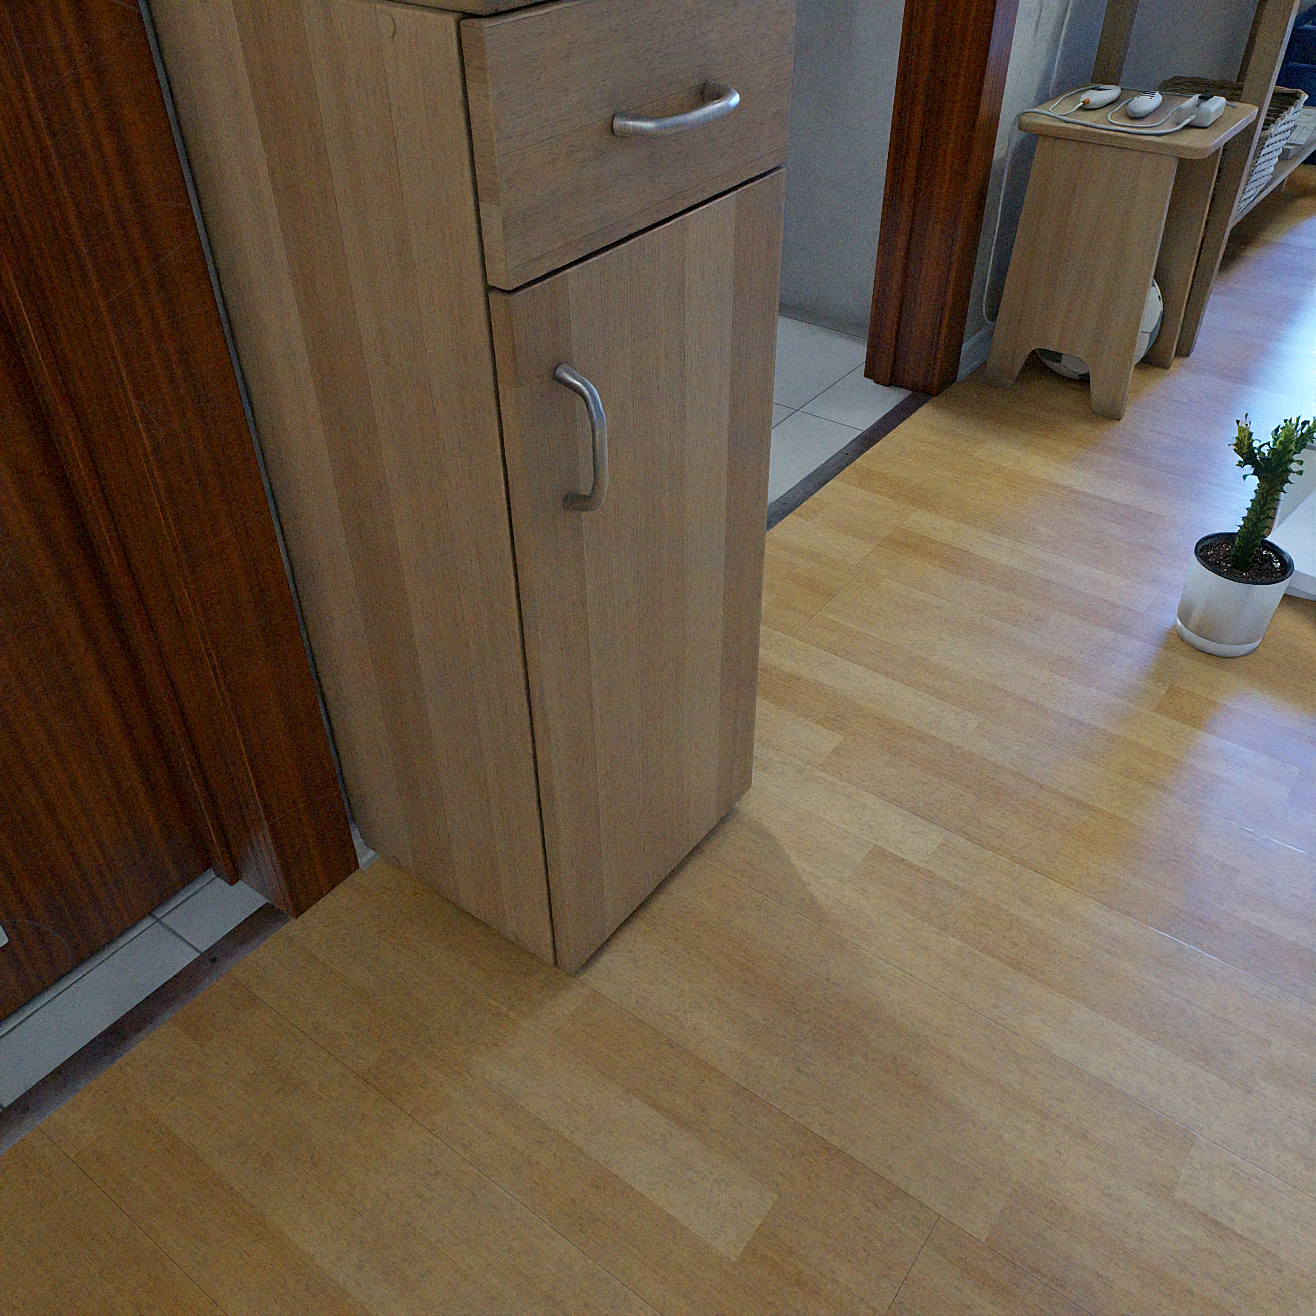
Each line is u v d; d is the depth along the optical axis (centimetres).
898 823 128.1
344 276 77.0
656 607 96.8
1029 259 194.9
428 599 90.9
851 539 172.1
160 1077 105.0
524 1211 95.4
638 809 108.1
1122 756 136.1
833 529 174.2
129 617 100.8
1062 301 195.2
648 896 120.4
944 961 114.0
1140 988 111.5
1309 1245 93.2
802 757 136.3
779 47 81.8
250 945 115.8
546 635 85.3
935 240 192.5
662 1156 98.9
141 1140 100.5
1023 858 124.1
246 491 93.8
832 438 196.0
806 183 223.4
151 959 114.9
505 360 72.0
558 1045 107.1
